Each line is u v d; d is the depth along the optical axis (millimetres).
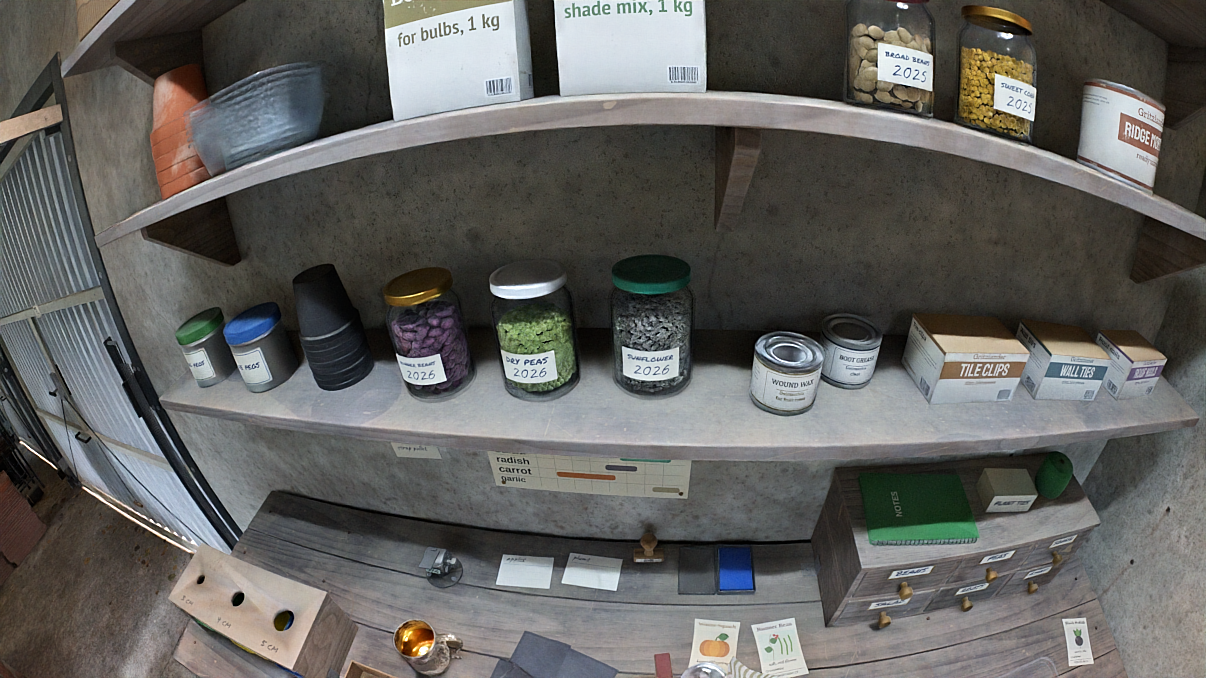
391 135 339
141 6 244
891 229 567
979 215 529
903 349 609
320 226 644
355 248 662
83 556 1409
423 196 611
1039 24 349
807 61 468
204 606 593
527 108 323
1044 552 600
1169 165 372
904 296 616
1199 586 327
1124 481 626
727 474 832
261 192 614
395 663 697
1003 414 474
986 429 457
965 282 587
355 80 518
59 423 1401
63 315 926
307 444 932
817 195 559
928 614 707
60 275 847
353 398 571
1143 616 454
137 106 504
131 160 569
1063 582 657
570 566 896
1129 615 499
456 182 597
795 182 554
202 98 416
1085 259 518
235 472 1069
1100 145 316
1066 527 571
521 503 932
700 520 907
